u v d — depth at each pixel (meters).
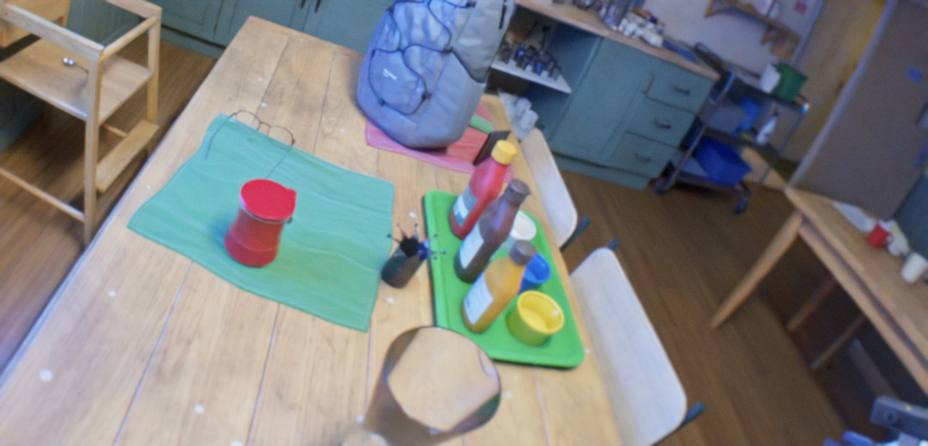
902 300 0.913
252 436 0.479
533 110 3.065
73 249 1.437
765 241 2.528
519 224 0.974
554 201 1.136
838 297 2.011
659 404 0.604
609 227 2.373
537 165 1.298
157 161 0.898
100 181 1.396
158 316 0.603
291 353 0.610
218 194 0.871
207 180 0.895
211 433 0.468
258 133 1.079
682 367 1.488
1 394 0.418
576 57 2.739
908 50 2.429
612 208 2.558
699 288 1.991
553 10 2.501
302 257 0.789
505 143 0.905
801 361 1.507
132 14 2.749
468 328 0.712
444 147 1.245
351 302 0.724
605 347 0.789
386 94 1.196
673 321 1.747
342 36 2.713
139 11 1.583
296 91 1.294
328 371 0.596
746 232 2.596
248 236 0.720
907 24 2.488
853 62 3.738
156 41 1.615
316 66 1.456
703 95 2.543
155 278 0.661
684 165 2.871
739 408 1.274
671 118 2.612
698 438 1.157
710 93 2.962
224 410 0.502
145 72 1.629
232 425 0.486
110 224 0.724
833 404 1.235
